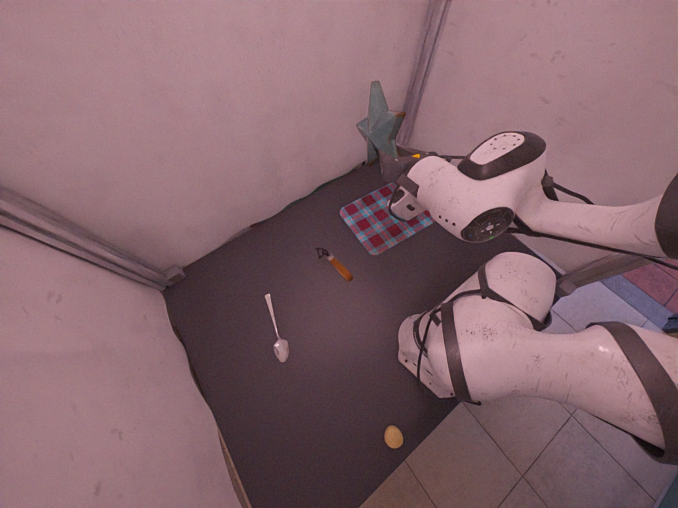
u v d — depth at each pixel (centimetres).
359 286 74.0
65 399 33.1
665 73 41.4
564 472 106.8
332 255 78.1
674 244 24.0
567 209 36.2
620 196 54.5
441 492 104.4
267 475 54.3
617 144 50.6
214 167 59.8
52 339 35.5
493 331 30.4
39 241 44.9
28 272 39.0
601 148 53.0
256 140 60.9
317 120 68.8
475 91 67.8
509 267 35.9
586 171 57.1
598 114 50.2
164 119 46.3
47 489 25.5
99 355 41.2
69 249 48.2
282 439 57.2
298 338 67.4
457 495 103.9
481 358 29.6
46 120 36.6
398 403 60.1
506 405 118.4
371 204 87.8
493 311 32.3
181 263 76.5
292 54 51.5
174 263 74.9
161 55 39.1
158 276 68.7
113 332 47.6
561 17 47.0
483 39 59.6
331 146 79.5
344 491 52.9
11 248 38.5
